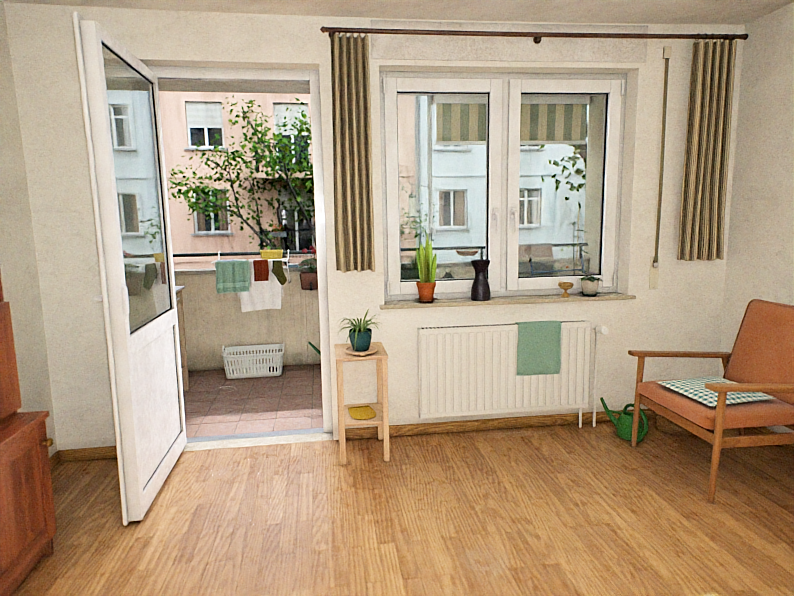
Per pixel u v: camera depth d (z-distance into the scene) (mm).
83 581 2218
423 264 3442
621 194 3702
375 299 3442
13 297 2902
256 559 2321
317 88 3346
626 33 3316
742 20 3439
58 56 3023
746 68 3513
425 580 2166
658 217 3596
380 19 3217
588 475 3001
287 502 2773
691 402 2873
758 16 3380
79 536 2530
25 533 2172
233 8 3042
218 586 2160
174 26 3077
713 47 3415
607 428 3645
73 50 3028
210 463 3234
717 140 3472
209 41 3111
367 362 3491
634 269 3649
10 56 2989
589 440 3458
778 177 3297
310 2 2970
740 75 3561
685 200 3537
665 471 3039
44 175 3093
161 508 2748
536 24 3334
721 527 2505
